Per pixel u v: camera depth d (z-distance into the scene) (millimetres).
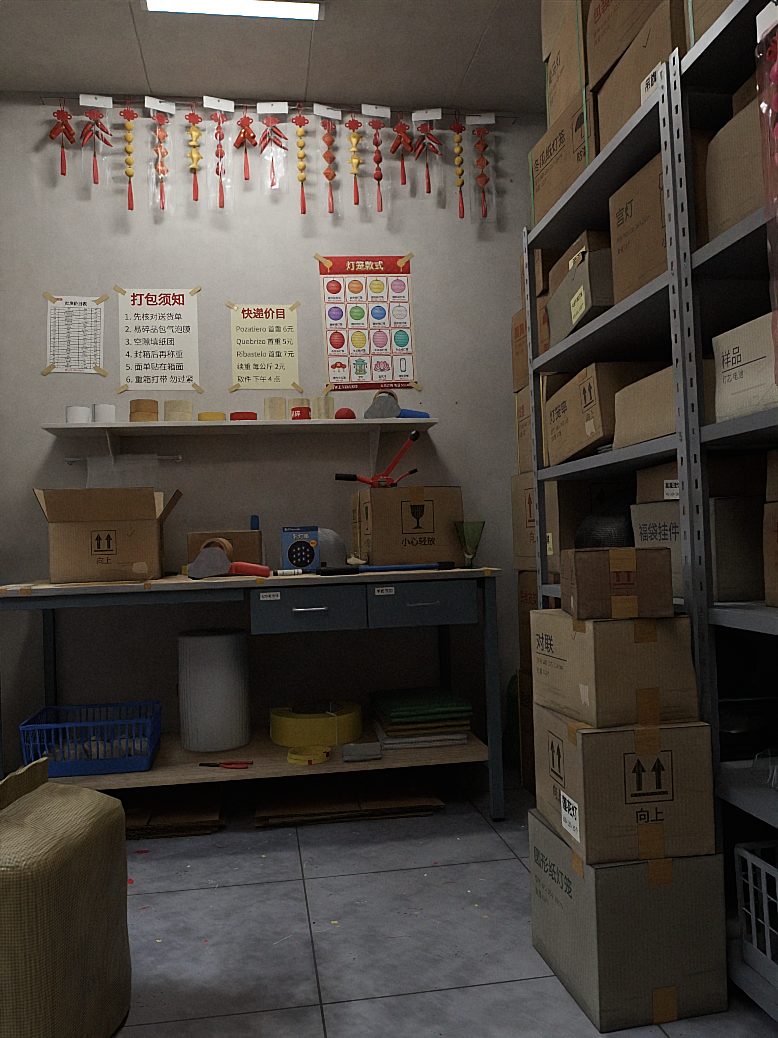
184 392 3140
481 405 3319
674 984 1454
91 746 2491
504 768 3113
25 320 3058
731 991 1520
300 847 2373
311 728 2753
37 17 2652
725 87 1613
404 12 2707
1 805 1390
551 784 1640
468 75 3097
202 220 3171
